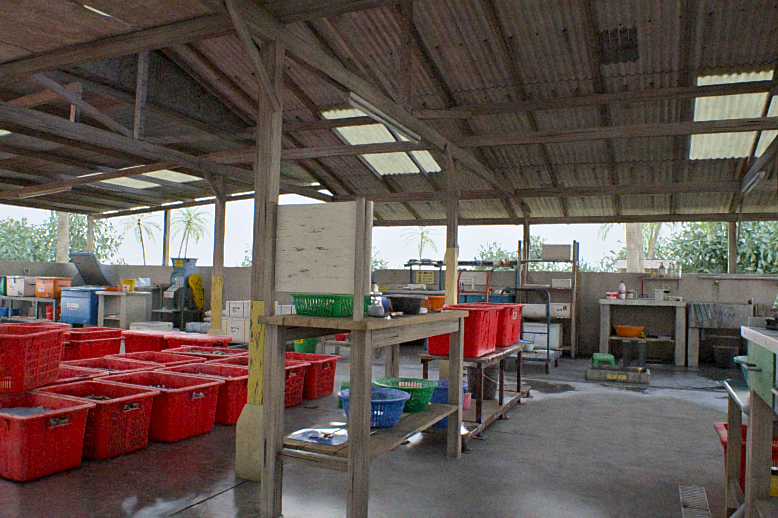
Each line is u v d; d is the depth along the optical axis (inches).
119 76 224.20
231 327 325.97
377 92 160.46
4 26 129.07
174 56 240.20
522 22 197.35
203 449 132.45
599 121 250.34
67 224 677.10
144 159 331.92
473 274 363.65
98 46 138.39
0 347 121.17
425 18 203.00
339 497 105.44
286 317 93.35
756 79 207.52
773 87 194.89
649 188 290.73
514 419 171.40
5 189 401.68
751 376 71.31
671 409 188.43
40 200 424.48
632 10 185.21
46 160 314.14
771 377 59.13
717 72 208.31
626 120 246.03
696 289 314.33
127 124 274.23
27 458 105.26
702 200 310.30
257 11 111.86
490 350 162.61
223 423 155.12
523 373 263.12
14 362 121.57
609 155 270.82
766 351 62.13
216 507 98.60
